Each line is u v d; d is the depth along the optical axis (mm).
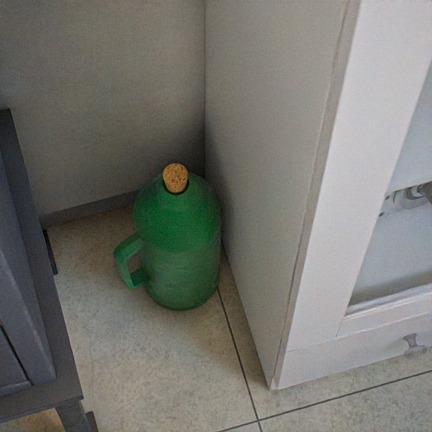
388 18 873
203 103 1765
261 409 1889
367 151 1084
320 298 1453
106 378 1905
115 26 1511
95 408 1887
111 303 1952
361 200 1192
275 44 1155
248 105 1395
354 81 949
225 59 1472
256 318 1824
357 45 896
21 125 1669
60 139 1739
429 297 1591
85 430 1687
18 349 1323
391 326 1669
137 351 1922
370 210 1225
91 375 1907
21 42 1483
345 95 967
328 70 976
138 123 1763
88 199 1952
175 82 1684
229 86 1496
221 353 1922
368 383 1907
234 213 1758
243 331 1936
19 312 1220
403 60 940
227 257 1984
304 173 1180
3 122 1604
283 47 1123
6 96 1588
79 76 1595
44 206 1928
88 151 1798
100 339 1929
